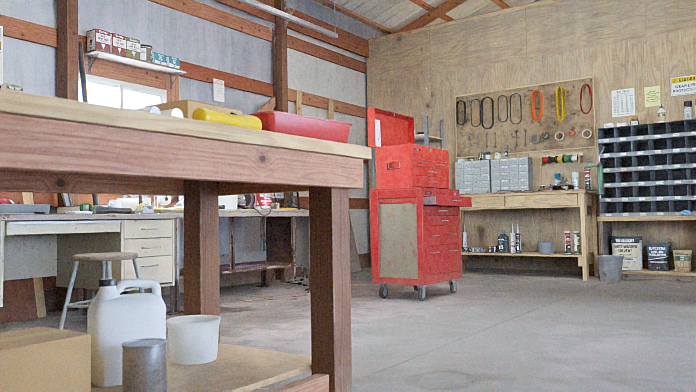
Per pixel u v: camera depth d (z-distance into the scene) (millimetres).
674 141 6101
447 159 5258
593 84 6531
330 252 1767
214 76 5995
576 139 6619
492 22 7231
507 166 7055
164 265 3975
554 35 6809
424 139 7233
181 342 1826
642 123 6275
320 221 1791
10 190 1671
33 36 4552
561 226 6713
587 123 6558
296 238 5810
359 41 8061
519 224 6983
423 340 3216
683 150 5792
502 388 2300
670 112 6132
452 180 7477
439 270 4860
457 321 3785
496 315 3992
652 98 6226
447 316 3982
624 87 6381
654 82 6222
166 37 5589
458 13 8770
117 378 1605
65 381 1427
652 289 5259
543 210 6830
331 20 7700
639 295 4880
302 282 6299
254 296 5222
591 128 6533
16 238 3915
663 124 6037
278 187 2007
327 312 1768
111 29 5129
